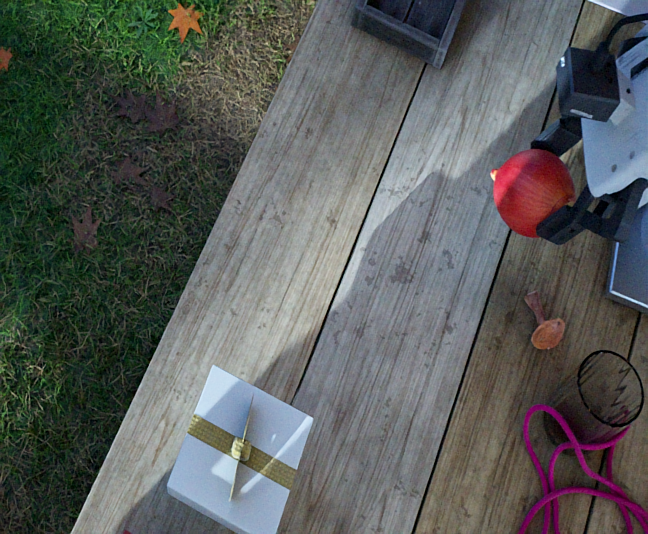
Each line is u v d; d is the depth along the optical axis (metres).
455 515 0.829
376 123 0.993
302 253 0.932
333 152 0.979
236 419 0.778
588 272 0.922
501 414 0.865
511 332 0.898
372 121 0.994
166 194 1.833
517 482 0.840
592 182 0.683
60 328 1.727
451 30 1.004
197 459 0.765
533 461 0.844
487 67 1.021
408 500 0.834
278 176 0.968
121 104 1.921
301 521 0.827
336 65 1.024
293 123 0.994
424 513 0.829
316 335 0.898
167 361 0.888
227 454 0.766
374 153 0.978
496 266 0.926
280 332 0.899
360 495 0.836
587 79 0.638
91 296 1.750
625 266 0.907
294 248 0.935
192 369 0.884
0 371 1.681
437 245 0.935
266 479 0.758
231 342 0.895
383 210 0.952
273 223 0.946
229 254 0.932
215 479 0.758
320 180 0.966
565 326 0.900
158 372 0.883
